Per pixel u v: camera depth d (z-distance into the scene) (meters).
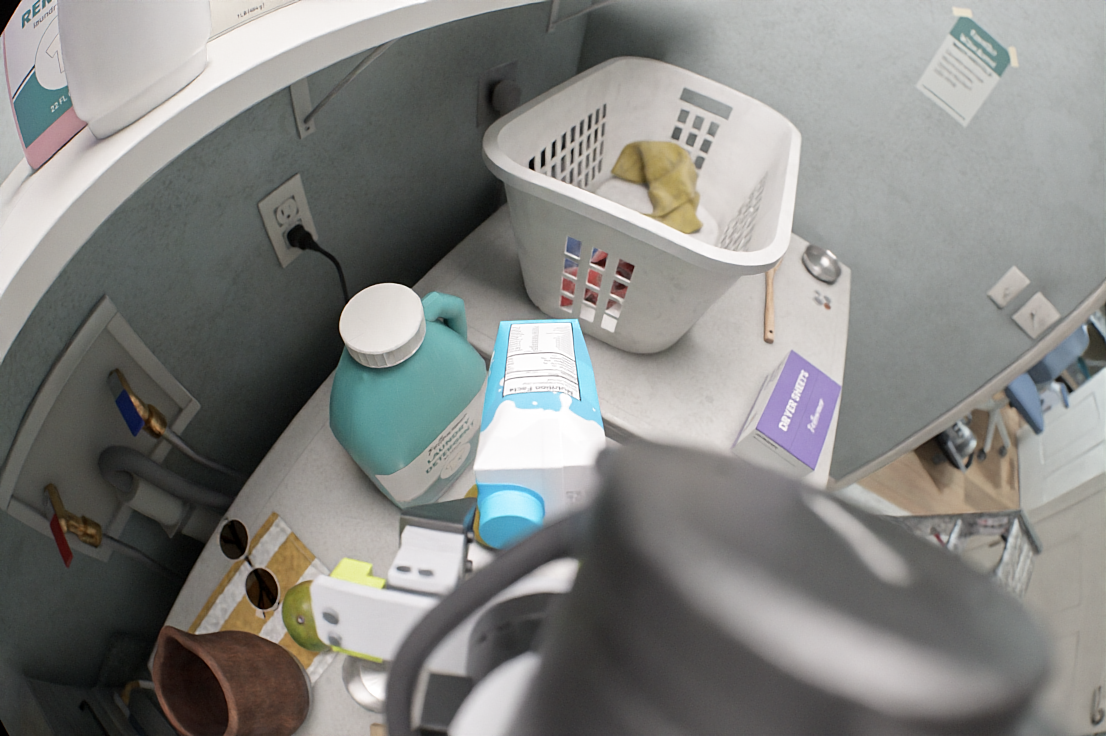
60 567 0.153
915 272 0.910
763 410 0.568
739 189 0.831
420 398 0.341
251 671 0.232
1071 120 0.416
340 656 0.362
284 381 0.563
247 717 0.191
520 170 0.422
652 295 0.523
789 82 0.739
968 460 1.875
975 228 0.740
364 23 0.138
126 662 0.233
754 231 0.576
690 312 0.551
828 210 0.921
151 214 0.233
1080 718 0.477
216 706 0.220
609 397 0.620
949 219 0.766
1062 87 0.384
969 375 1.015
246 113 0.288
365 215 0.578
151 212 0.232
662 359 0.676
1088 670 0.581
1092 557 0.844
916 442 1.292
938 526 1.290
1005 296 0.793
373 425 0.320
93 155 0.061
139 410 0.260
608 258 0.499
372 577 0.130
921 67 0.566
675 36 0.761
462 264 0.689
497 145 0.442
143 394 0.294
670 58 0.808
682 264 0.457
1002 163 0.598
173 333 0.322
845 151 0.794
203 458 0.380
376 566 0.430
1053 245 0.628
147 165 0.079
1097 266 0.567
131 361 0.265
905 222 0.836
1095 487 0.986
